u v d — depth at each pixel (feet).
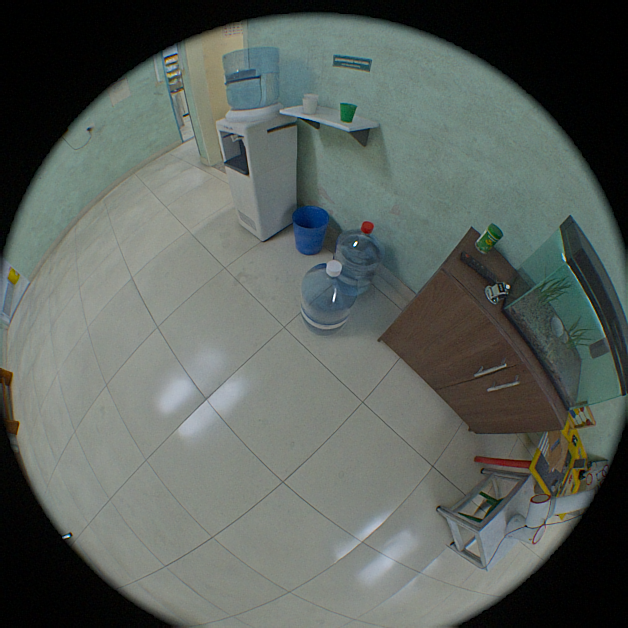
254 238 4.915
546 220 1.366
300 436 3.568
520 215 1.650
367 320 4.346
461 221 2.447
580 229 0.898
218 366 3.882
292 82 2.075
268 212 4.159
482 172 1.677
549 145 0.679
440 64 0.779
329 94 2.041
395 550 2.786
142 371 3.716
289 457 3.433
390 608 2.063
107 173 5.280
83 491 2.425
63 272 4.494
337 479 3.335
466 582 2.131
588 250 0.748
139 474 2.983
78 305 4.096
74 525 1.780
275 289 4.466
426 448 3.552
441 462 3.451
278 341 4.107
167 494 2.938
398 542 2.858
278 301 4.379
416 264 3.724
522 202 1.512
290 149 3.146
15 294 4.026
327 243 4.953
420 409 3.805
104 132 3.427
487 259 2.127
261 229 4.429
